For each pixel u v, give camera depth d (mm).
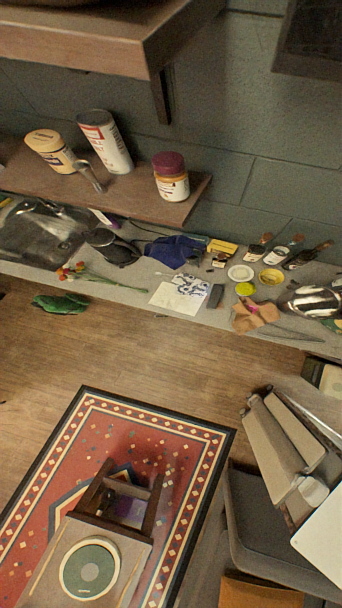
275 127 363
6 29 171
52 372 1541
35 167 525
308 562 809
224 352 1603
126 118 421
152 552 1204
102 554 885
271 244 851
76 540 917
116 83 356
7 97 443
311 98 307
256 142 402
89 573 865
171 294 844
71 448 1374
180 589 1156
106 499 1125
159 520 1253
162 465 1347
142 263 893
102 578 860
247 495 1051
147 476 1327
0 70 386
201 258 840
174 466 1346
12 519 1248
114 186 506
